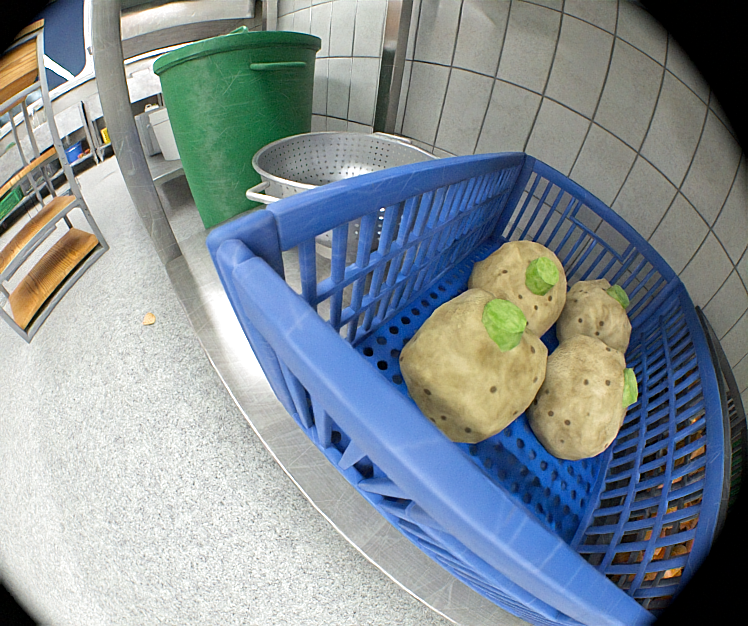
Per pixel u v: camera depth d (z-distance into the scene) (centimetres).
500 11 17.0
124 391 40.7
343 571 26.9
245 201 54.8
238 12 38.7
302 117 47.2
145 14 20.0
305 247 12.3
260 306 6.6
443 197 19.4
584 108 20.6
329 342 6.0
